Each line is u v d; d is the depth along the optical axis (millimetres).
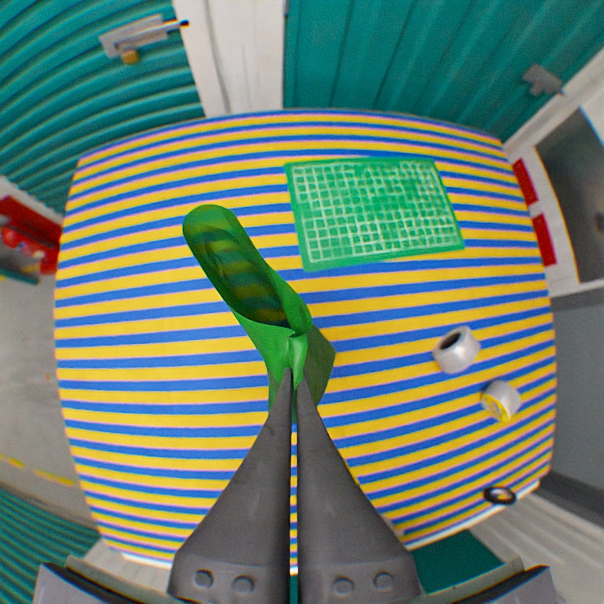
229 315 565
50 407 1120
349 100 742
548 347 622
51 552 555
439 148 681
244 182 612
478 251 639
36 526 690
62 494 1018
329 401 556
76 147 647
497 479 552
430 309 603
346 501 58
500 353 604
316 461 72
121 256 563
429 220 634
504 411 492
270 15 386
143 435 508
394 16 393
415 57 531
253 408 542
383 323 589
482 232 649
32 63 246
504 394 500
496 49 423
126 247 567
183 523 479
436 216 638
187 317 557
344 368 568
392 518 521
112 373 522
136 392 522
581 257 691
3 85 233
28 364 1138
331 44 504
